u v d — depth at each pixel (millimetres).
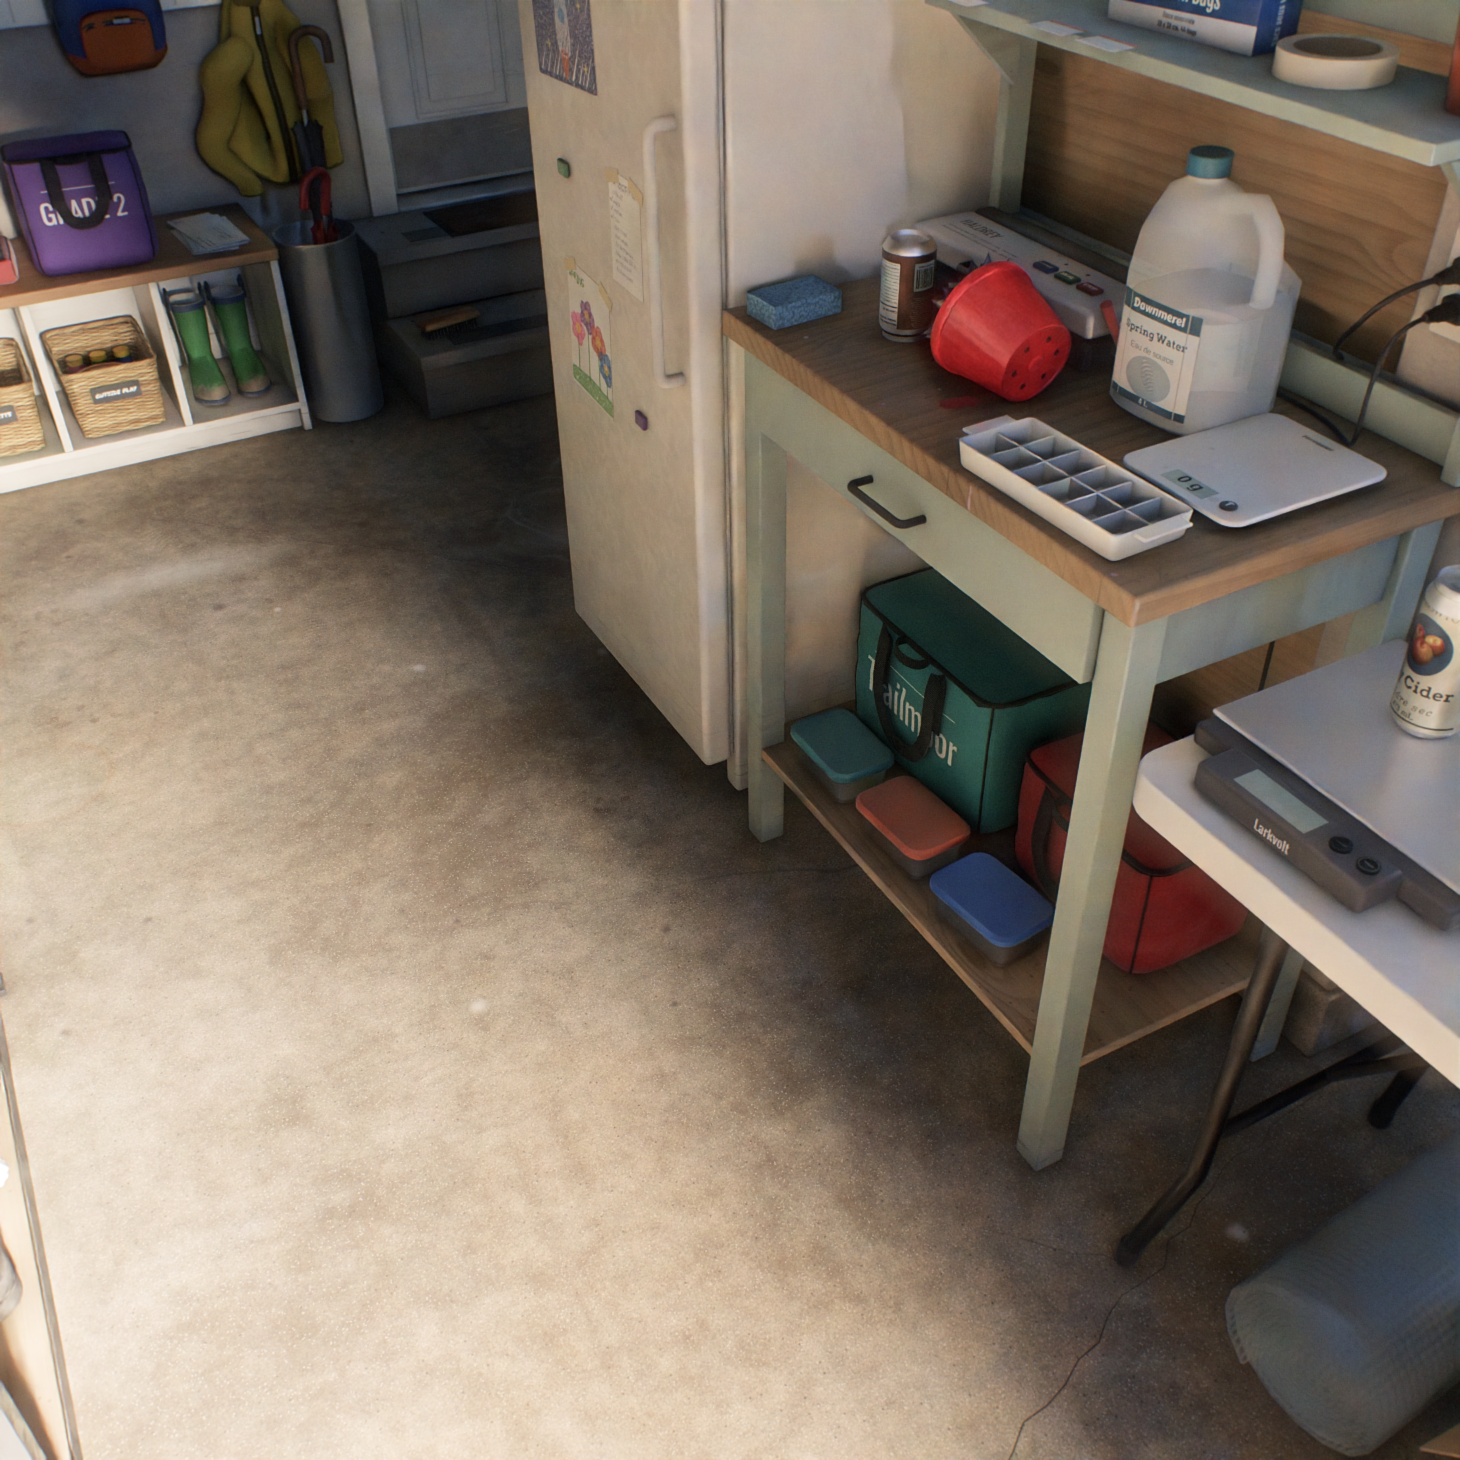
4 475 3442
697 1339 1749
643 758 2627
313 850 2449
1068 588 1462
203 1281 1822
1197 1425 1657
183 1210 1903
